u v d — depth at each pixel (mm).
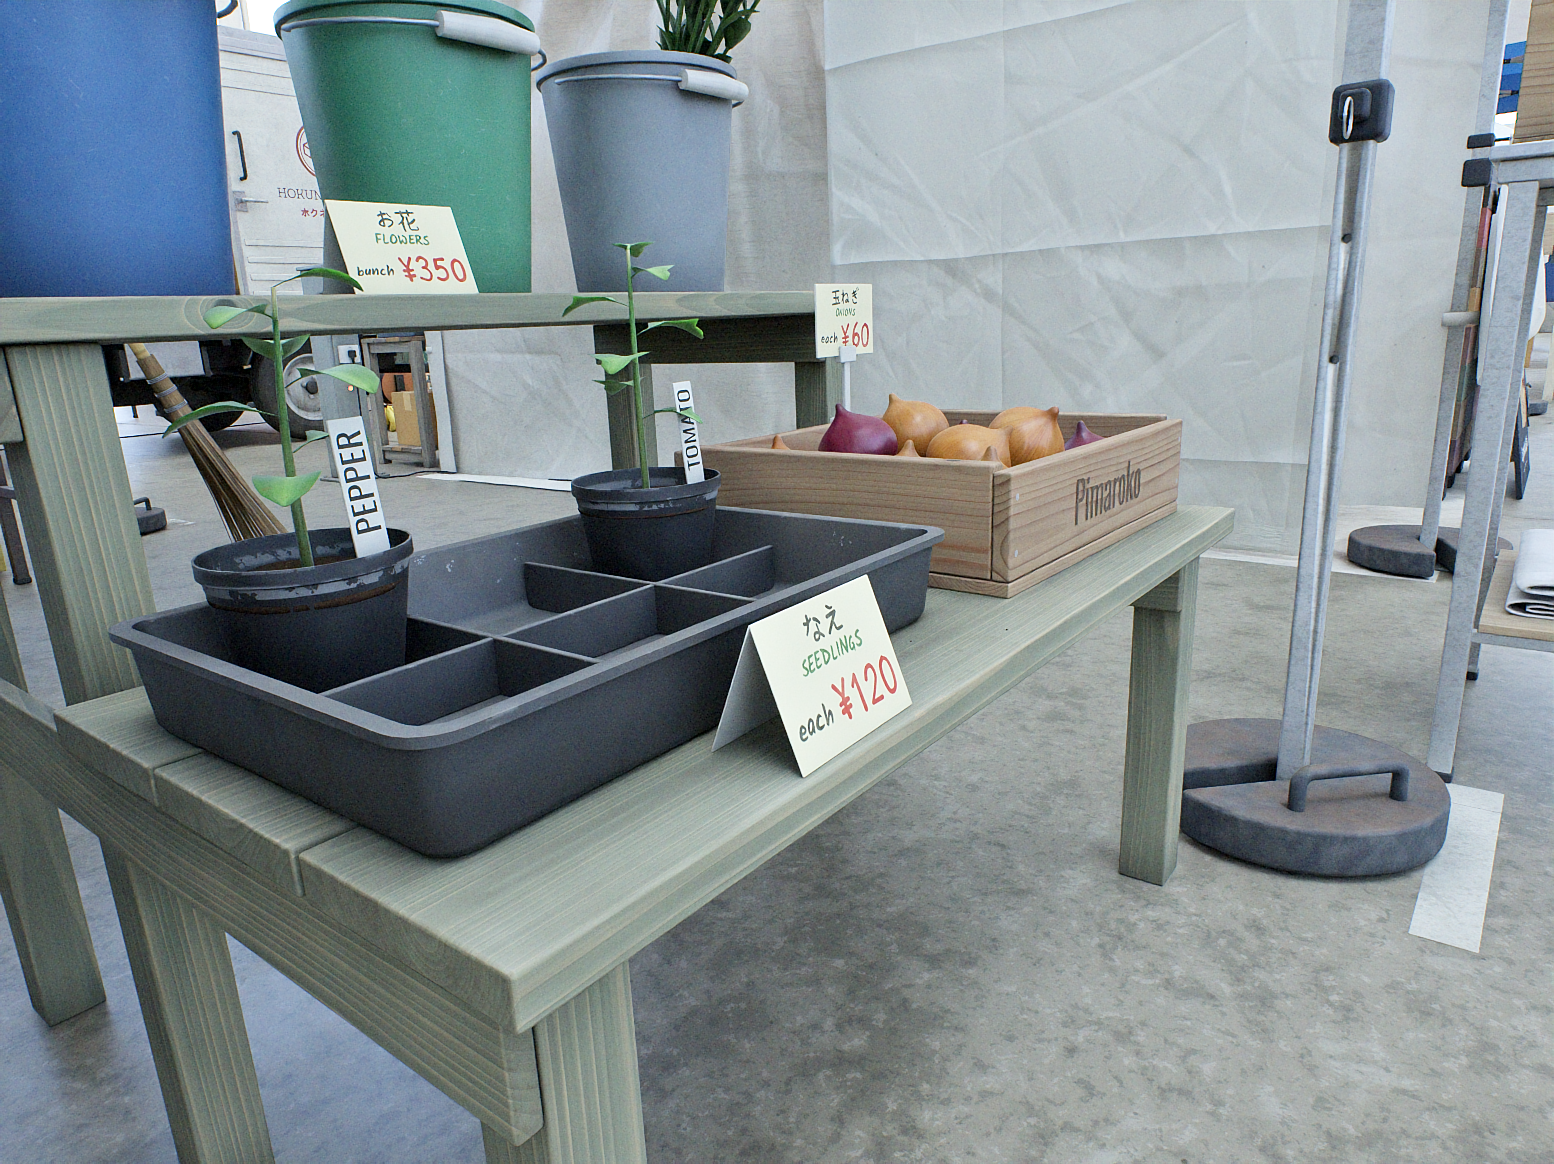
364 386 405
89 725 453
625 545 565
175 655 383
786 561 611
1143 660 836
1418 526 1953
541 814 344
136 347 2015
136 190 563
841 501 648
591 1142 326
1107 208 1999
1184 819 940
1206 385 1958
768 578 612
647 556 567
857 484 637
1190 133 1873
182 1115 574
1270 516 1943
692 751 397
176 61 569
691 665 392
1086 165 2002
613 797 361
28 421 465
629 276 565
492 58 719
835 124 2315
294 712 344
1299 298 1822
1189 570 805
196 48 583
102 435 490
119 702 481
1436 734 1029
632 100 867
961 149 2158
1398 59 1691
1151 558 667
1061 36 1973
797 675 381
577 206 920
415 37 684
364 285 598
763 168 2607
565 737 344
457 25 678
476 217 739
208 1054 572
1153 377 2028
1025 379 2202
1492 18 1621
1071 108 1994
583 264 940
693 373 2946
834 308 853
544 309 678
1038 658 523
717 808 349
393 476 3666
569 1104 316
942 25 2115
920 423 806
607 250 917
